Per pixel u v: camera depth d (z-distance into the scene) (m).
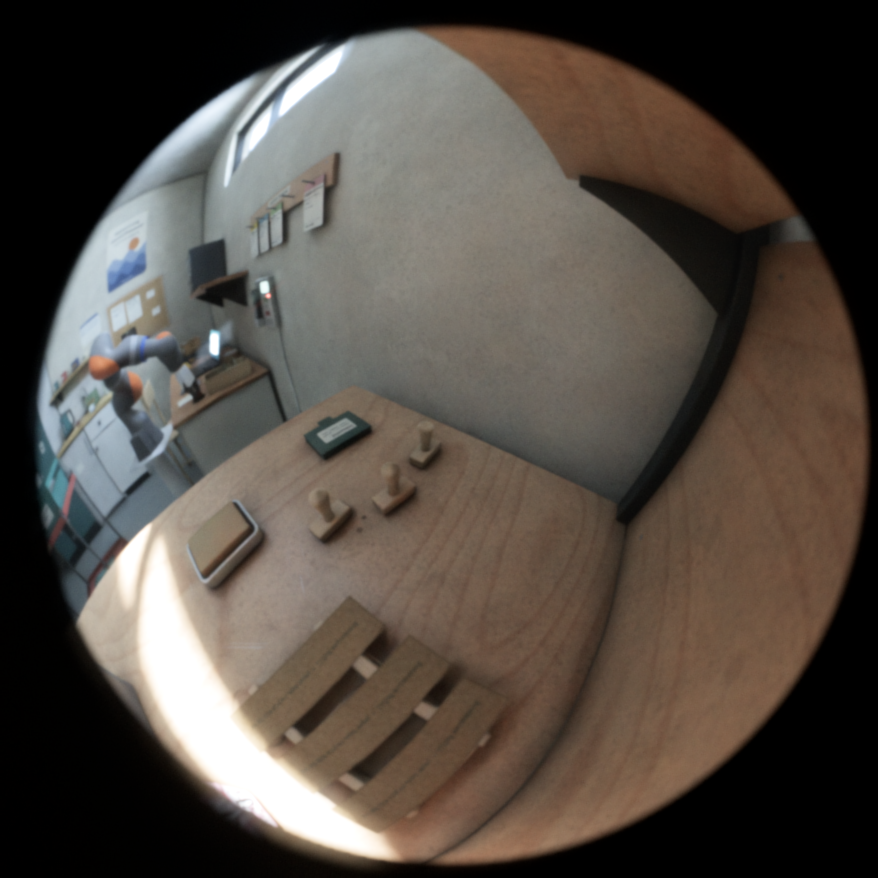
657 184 0.094
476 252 0.334
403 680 0.160
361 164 0.297
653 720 0.058
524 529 0.336
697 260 0.132
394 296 0.466
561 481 0.410
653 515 0.261
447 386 0.522
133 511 0.893
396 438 0.468
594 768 0.053
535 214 0.253
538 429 0.454
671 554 0.178
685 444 0.231
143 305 0.815
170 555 0.207
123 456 0.870
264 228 0.521
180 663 0.098
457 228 0.322
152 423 0.732
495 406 0.482
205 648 0.137
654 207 0.127
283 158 0.326
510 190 0.244
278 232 0.499
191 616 0.159
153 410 1.336
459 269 0.367
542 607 0.250
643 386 0.305
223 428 0.952
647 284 0.228
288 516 0.316
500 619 0.240
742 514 0.097
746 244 0.068
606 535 0.327
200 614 0.168
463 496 0.376
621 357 0.305
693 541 0.151
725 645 0.053
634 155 0.069
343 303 0.556
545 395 0.411
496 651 0.211
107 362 0.267
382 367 0.602
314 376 0.832
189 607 0.166
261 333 0.965
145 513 0.941
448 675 0.190
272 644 0.179
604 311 0.285
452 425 0.574
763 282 0.071
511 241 0.297
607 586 0.265
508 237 0.295
